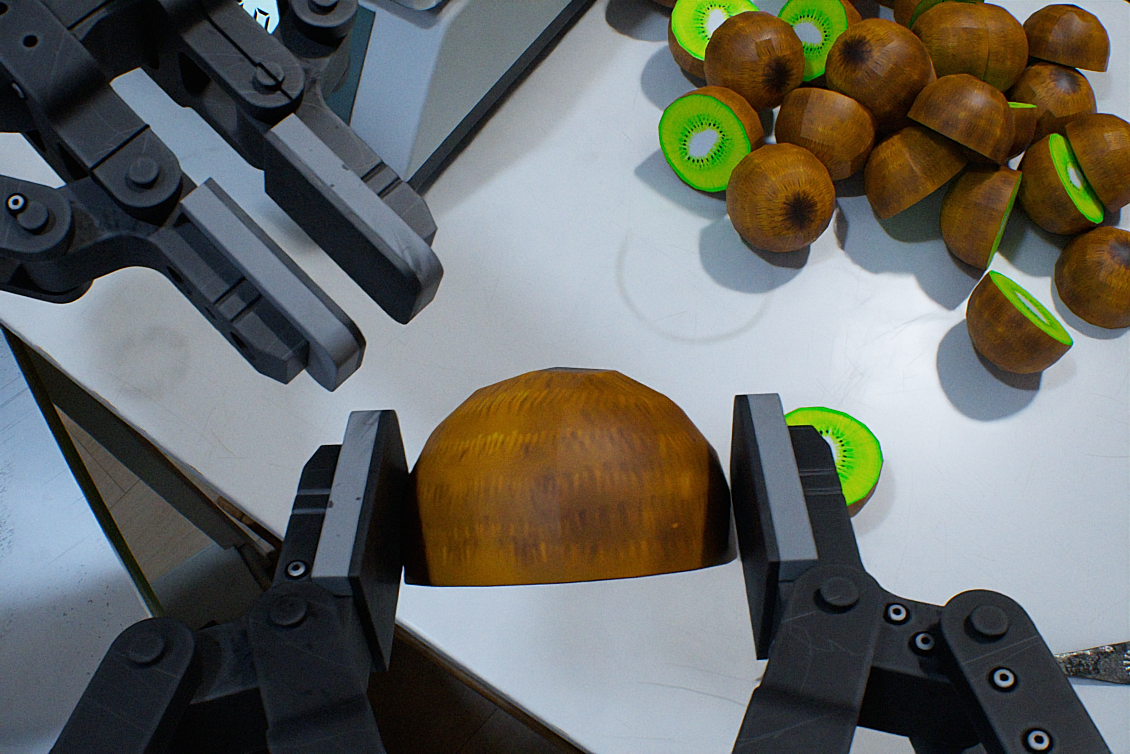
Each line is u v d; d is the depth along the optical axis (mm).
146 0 167
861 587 128
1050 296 529
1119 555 470
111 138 161
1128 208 552
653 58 597
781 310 528
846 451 460
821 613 126
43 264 158
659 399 166
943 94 486
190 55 171
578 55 599
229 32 171
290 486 494
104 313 535
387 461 159
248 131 177
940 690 123
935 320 524
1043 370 511
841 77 518
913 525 480
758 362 516
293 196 179
